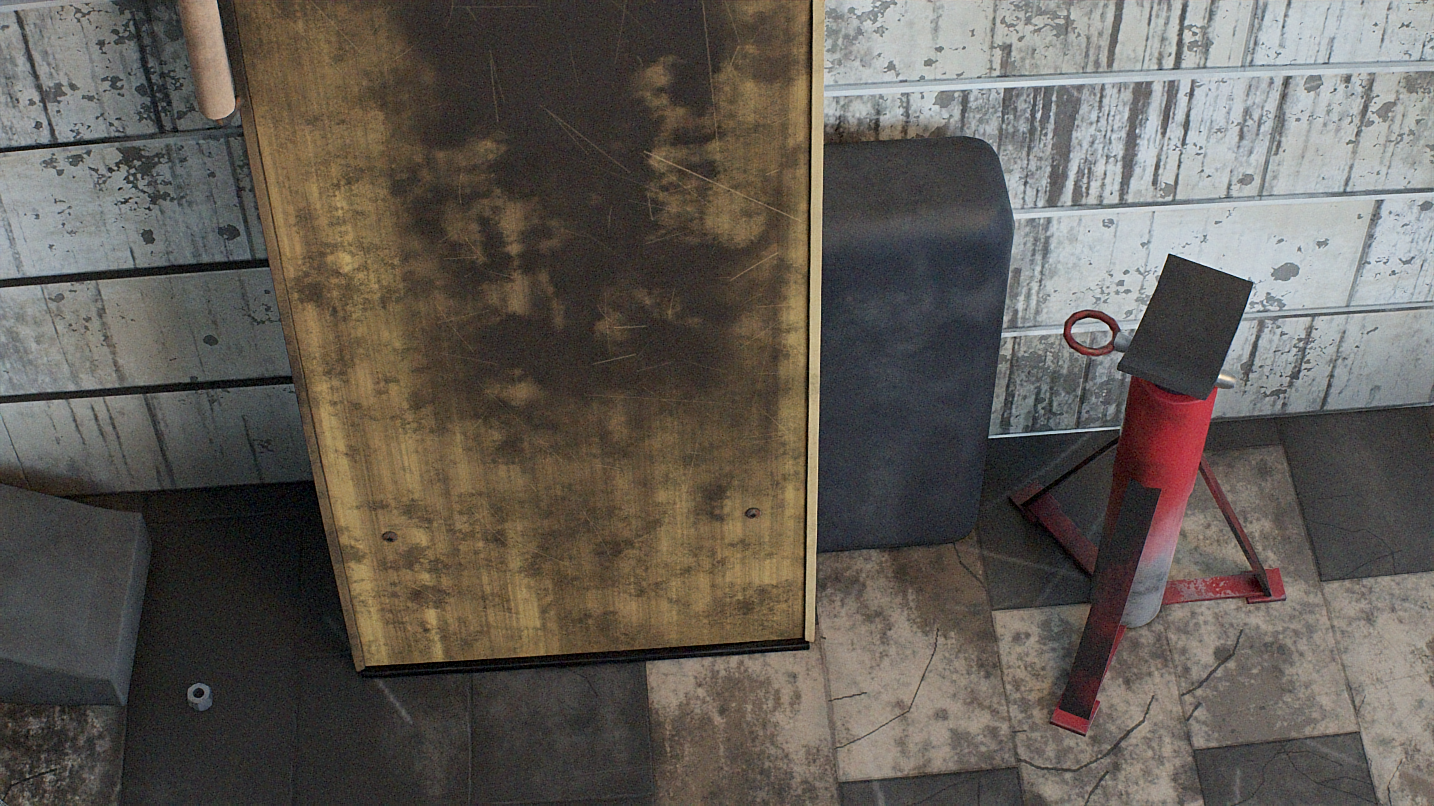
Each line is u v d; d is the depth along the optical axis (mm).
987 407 1761
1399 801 1735
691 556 1756
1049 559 1895
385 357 1583
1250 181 1751
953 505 1844
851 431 1759
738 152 1479
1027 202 1752
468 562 1742
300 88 1413
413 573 1746
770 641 1835
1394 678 1810
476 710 1806
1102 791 1750
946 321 1667
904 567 1892
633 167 1481
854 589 1879
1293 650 1831
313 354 1576
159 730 1793
